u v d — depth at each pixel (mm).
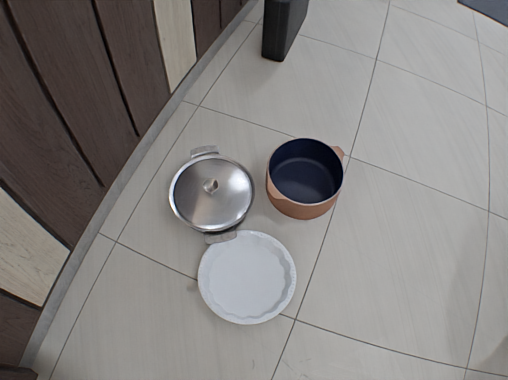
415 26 1739
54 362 844
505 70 1638
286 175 1199
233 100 1370
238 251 1060
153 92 1067
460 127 1374
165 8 929
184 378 869
